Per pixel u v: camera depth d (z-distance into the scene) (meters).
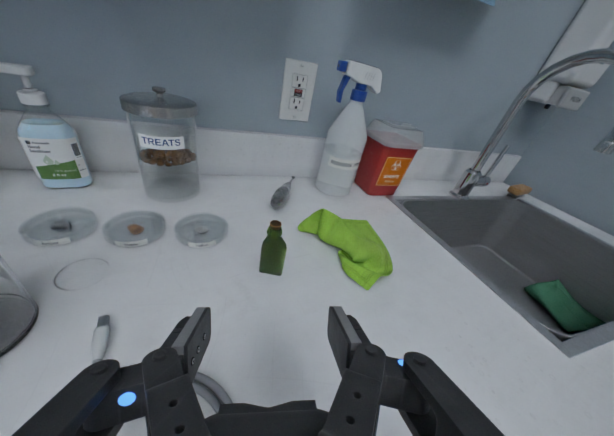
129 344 0.231
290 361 0.244
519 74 0.649
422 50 0.536
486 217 0.772
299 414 0.073
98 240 0.331
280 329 0.270
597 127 0.686
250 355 0.242
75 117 0.420
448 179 0.793
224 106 0.487
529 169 0.837
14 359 0.207
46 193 0.394
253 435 0.066
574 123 0.729
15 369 0.201
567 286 0.662
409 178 0.738
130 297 0.271
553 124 0.773
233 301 0.289
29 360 0.208
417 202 0.631
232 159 0.540
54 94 0.402
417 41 0.521
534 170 0.824
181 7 0.385
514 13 0.546
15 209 0.353
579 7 0.584
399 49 0.520
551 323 0.604
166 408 0.066
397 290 0.350
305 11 0.434
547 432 0.231
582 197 0.720
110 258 0.310
